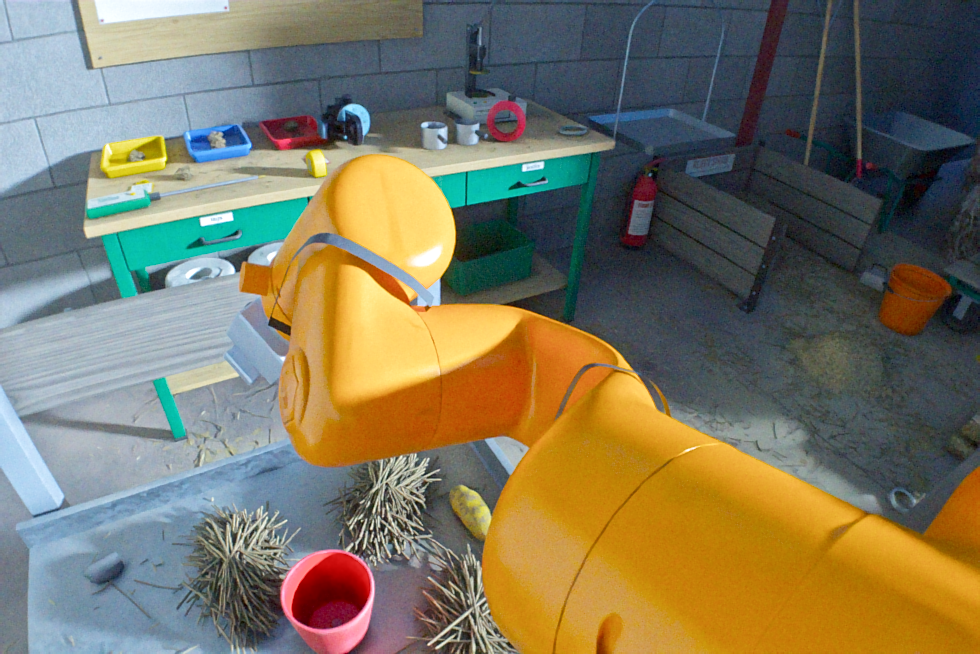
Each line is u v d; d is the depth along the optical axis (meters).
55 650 0.652
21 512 1.694
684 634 0.111
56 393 0.733
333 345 0.247
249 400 2.177
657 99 3.048
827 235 3.323
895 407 2.326
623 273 3.102
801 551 0.111
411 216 0.282
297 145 1.950
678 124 2.622
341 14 2.057
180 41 1.844
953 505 0.140
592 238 3.378
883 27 3.675
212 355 0.826
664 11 2.759
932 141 3.897
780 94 3.515
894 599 0.096
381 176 0.278
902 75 4.099
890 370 2.523
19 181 1.819
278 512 0.828
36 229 1.928
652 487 0.136
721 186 3.607
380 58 2.235
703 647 0.107
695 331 2.698
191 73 1.931
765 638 0.101
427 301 0.279
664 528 0.127
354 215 0.265
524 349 0.298
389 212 0.275
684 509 0.128
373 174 0.276
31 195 1.863
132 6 1.713
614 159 3.129
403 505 0.833
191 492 0.856
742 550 0.115
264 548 0.780
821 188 3.277
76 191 1.937
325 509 0.861
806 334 2.727
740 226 2.828
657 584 0.120
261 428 2.066
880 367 2.435
